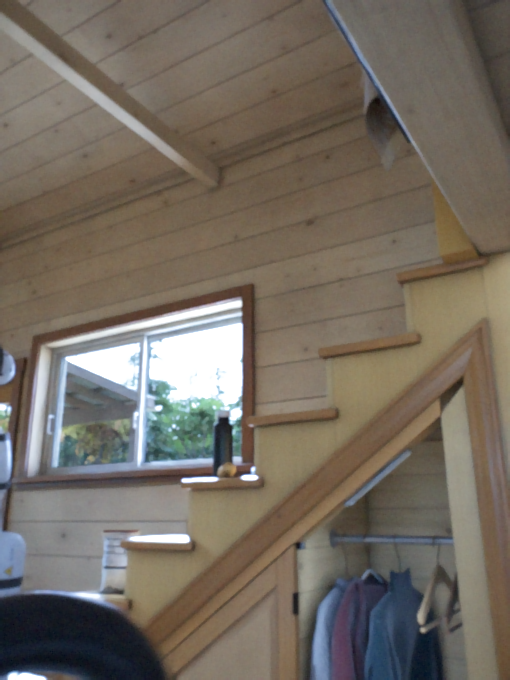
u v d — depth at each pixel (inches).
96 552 113.22
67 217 143.98
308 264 103.51
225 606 69.52
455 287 64.06
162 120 114.92
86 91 92.89
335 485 65.46
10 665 6.39
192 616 71.48
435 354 63.41
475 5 38.85
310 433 69.03
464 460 59.20
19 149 127.43
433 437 84.62
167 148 107.27
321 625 64.84
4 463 52.12
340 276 99.43
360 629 65.09
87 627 6.92
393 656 62.02
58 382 137.50
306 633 66.14
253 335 105.77
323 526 73.93
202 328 119.44
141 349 125.69
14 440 133.96
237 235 114.00
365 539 73.02
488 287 62.17
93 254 136.11
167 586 74.44
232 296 110.00
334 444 67.07
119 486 114.73
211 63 102.90
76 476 118.96
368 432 64.62
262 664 65.46
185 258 119.99
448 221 62.45
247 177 116.36
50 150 126.26
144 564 77.20
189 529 74.80
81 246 139.22
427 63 36.20
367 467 64.37
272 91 105.73
